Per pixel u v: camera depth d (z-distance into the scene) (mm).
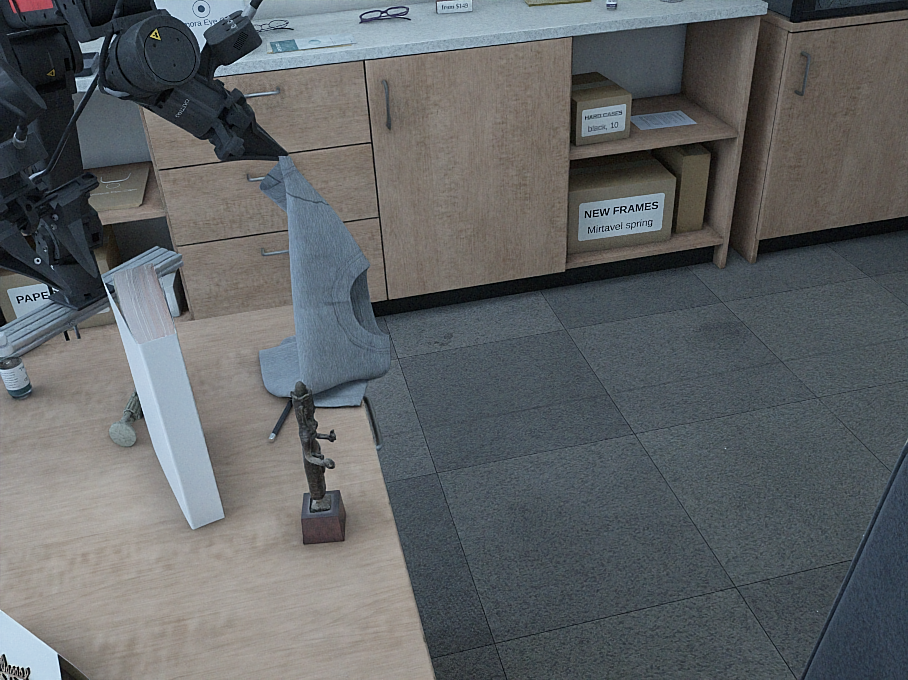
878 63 2533
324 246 1011
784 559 1800
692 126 2618
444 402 2297
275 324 1230
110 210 2305
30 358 1187
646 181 2641
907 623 727
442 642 1669
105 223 2272
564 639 1662
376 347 1098
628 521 1910
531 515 1939
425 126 2313
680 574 1780
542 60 2292
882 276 2731
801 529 1867
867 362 2357
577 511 1942
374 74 2209
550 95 2349
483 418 2234
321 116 2235
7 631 698
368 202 2390
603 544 1858
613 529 1892
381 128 2287
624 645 1645
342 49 2163
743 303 2637
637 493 1981
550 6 2436
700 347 2453
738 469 2031
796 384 2291
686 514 1919
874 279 2718
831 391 2259
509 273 2617
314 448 826
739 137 2577
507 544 1870
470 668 1619
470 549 1863
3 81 836
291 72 2159
